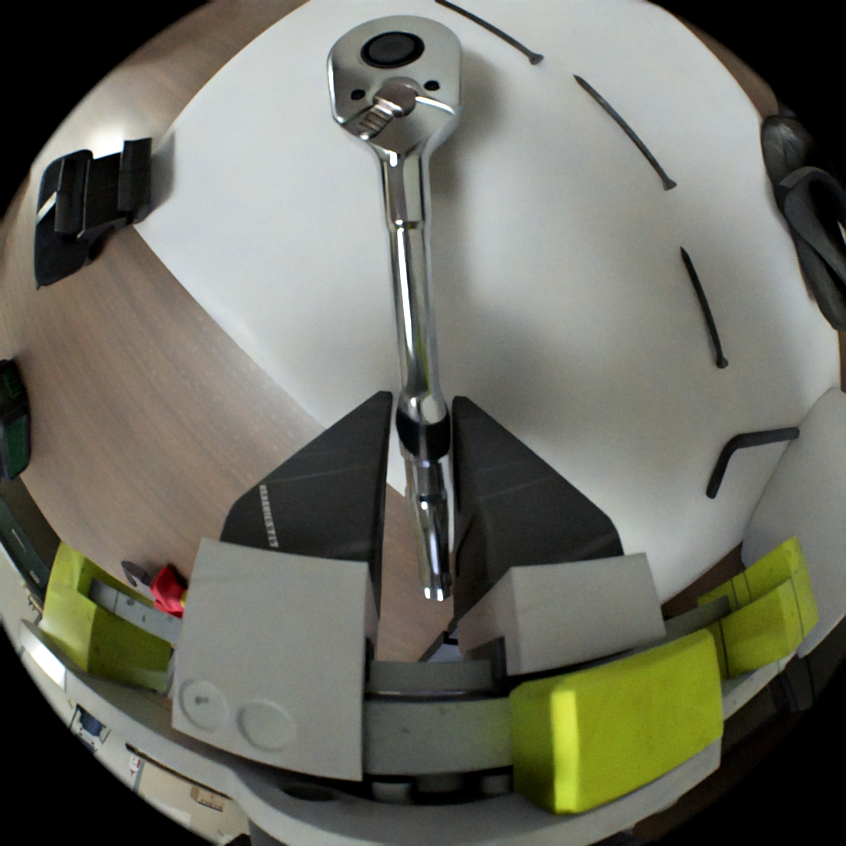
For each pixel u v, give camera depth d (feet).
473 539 0.206
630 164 0.229
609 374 0.330
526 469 0.227
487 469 0.223
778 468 0.375
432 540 0.330
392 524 0.419
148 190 0.205
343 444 0.231
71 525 0.523
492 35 0.165
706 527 0.436
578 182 0.247
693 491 0.400
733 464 0.381
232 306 0.303
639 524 0.422
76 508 0.480
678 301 0.289
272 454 0.379
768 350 0.300
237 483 0.400
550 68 0.183
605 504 0.403
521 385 0.338
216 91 0.179
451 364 0.330
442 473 0.303
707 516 0.425
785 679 0.888
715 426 0.353
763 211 0.214
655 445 0.366
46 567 1.766
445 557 0.352
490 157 0.242
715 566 0.495
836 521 0.200
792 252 0.226
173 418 0.361
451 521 0.332
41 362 0.313
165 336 0.314
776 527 0.351
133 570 0.473
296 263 0.287
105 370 0.329
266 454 0.379
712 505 0.415
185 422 0.363
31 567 1.482
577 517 0.186
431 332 0.251
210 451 0.381
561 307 0.303
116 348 0.316
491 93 0.207
